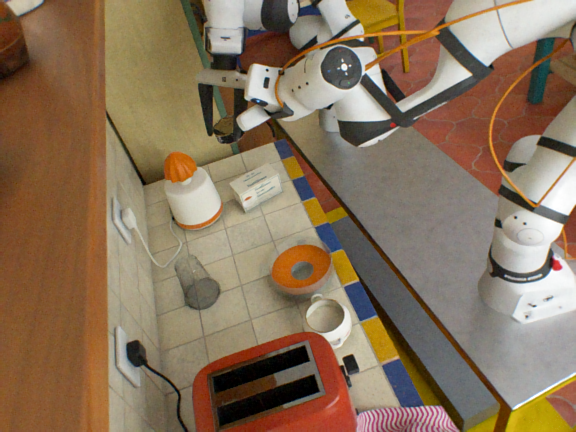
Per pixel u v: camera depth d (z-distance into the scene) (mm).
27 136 378
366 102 817
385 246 1311
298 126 1792
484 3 665
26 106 416
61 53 487
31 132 381
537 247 958
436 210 1368
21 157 357
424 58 3503
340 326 966
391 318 1774
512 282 1035
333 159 1617
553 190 808
